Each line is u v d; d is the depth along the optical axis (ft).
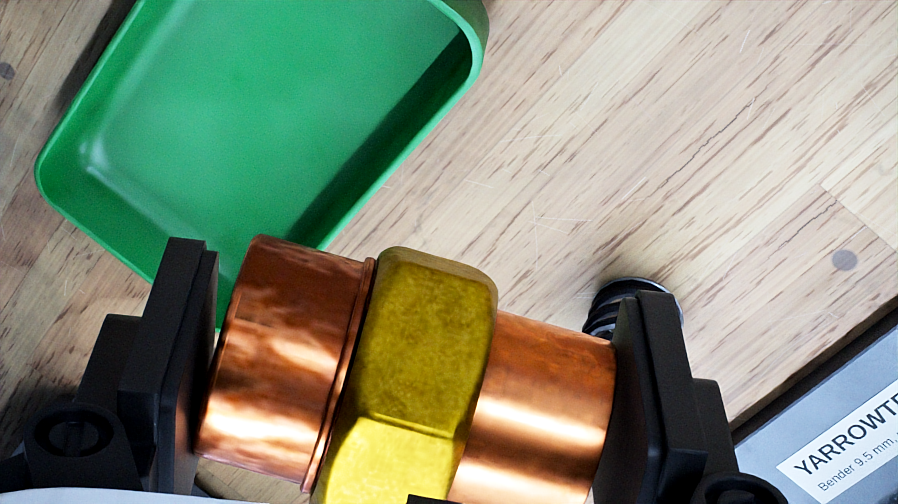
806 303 1.623
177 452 0.604
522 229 1.677
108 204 1.771
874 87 1.458
